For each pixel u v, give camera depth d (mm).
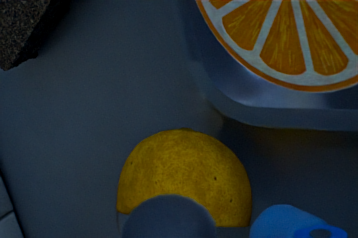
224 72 280
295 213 246
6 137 432
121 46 341
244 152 320
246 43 242
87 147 388
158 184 289
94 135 380
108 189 391
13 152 434
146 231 141
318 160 297
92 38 351
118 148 372
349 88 256
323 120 252
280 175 313
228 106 276
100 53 352
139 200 294
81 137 388
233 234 346
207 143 300
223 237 351
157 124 347
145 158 298
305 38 227
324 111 250
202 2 246
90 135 382
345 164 290
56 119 395
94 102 369
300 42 229
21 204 452
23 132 419
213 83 276
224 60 281
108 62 351
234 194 295
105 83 358
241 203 298
